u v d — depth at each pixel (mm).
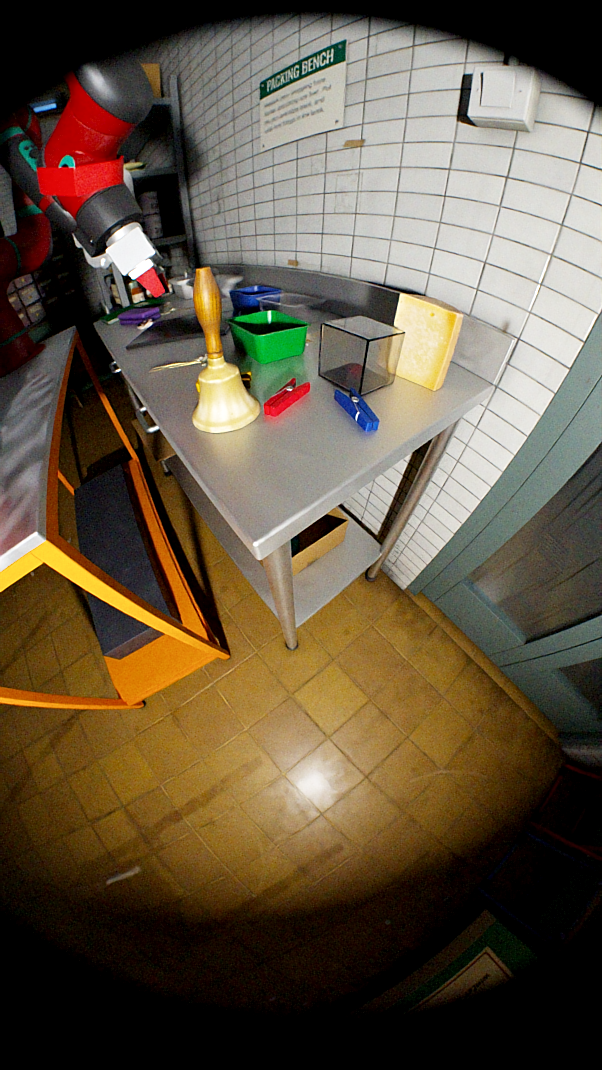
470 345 375
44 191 106
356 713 809
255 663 903
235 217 563
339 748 740
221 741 738
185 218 668
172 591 891
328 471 247
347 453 262
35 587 986
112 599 316
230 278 738
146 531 1025
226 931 296
